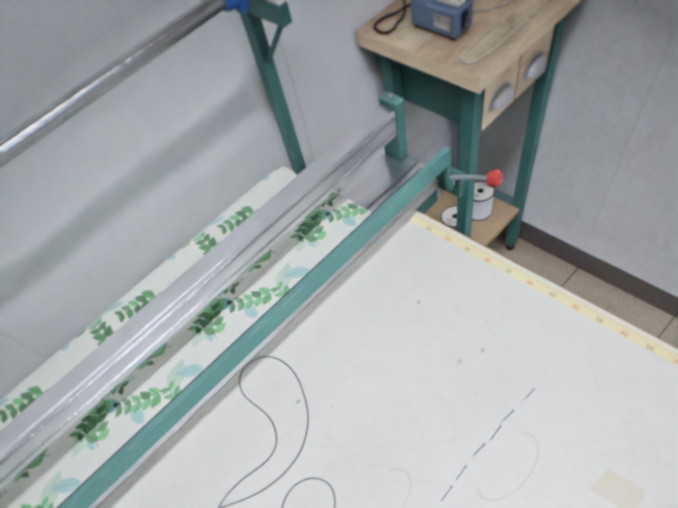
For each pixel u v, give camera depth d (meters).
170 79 0.868
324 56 1.086
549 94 1.382
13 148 0.645
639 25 1.111
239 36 0.915
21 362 0.974
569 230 1.723
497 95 1.128
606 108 1.306
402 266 0.862
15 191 0.790
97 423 0.802
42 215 0.842
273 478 0.729
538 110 1.356
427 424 0.736
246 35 0.924
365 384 0.775
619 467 0.677
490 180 0.815
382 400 0.760
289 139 1.069
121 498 0.744
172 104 0.897
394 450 0.725
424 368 0.775
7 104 0.716
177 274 0.929
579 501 0.665
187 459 0.758
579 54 1.245
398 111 0.867
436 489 0.694
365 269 0.869
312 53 1.058
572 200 1.614
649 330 1.695
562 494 0.671
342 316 0.833
